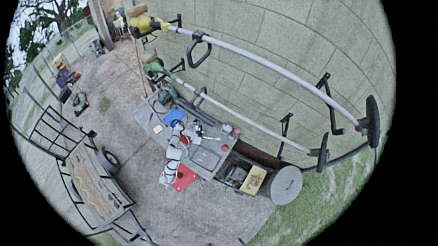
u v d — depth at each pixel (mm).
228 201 1043
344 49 214
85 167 820
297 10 312
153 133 1182
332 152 419
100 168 929
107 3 3758
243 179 1055
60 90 2241
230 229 600
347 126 277
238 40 599
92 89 2478
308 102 492
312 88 274
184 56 981
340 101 310
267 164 1349
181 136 1179
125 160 1423
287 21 373
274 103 680
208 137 1168
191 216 846
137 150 1607
